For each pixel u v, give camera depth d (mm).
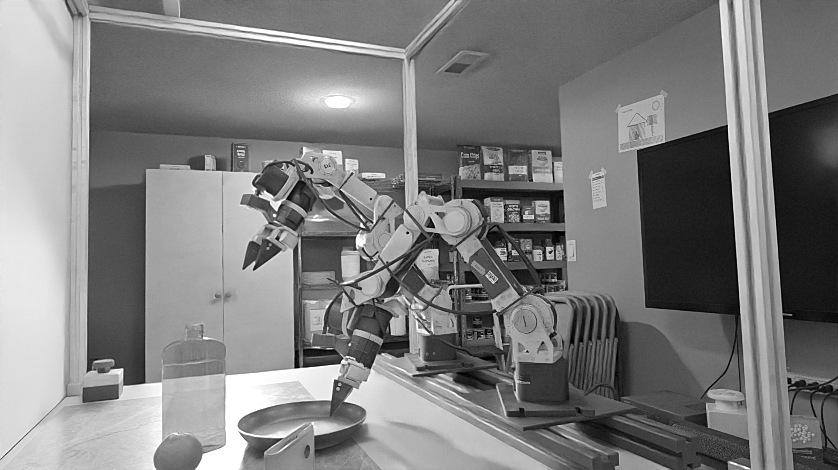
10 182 830
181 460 685
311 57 2488
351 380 922
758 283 590
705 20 2119
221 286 3428
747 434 1616
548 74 2805
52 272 1071
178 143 3823
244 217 3510
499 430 803
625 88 2525
